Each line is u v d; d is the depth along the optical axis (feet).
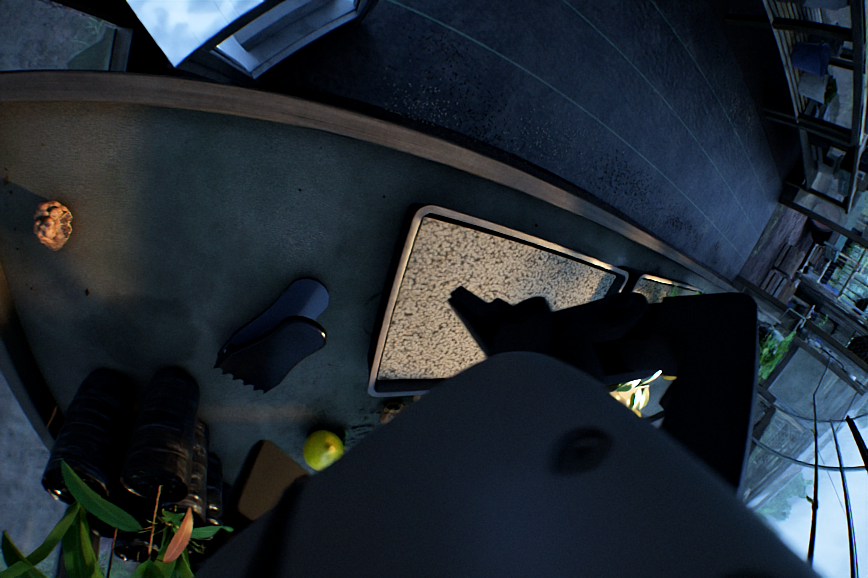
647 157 4.880
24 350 0.390
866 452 4.037
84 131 0.327
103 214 0.471
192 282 0.766
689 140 5.122
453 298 0.344
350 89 2.355
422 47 2.407
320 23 1.573
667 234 6.607
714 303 0.177
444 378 1.502
